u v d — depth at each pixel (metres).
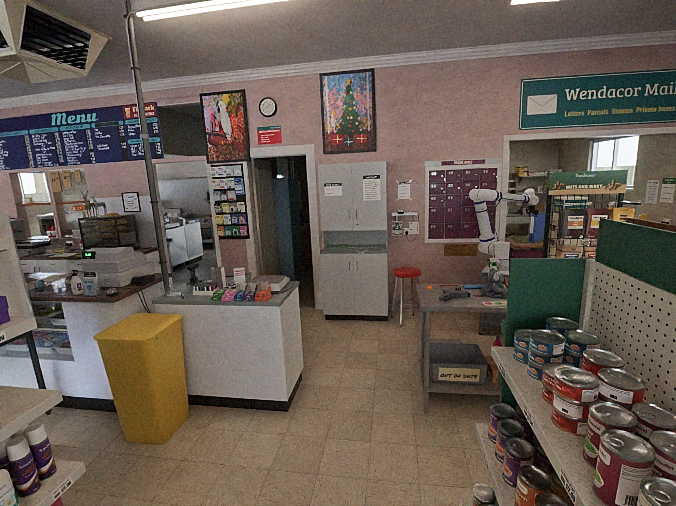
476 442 2.222
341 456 2.164
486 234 3.688
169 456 2.217
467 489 1.887
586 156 5.797
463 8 2.817
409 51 3.760
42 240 4.852
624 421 0.622
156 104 4.457
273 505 1.847
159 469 2.114
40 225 7.354
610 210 2.219
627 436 0.585
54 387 2.738
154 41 3.175
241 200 4.536
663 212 4.130
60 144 4.800
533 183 6.958
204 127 4.399
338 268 4.101
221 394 2.667
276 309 2.438
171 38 3.133
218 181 4.510
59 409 2.737
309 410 2.620
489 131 3.913
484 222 3.651
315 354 3.471
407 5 2.735
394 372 3.083
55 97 4.632
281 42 3.363
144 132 2.616
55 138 4.793
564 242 2.680
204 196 9.955
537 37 3.480
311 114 4.186
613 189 2.356
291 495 1.903
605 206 5.295
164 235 4.951
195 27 2.942
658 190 4.204
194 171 8.740
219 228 4.608
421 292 2.605
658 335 0.766
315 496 1.891
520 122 3.837
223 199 4.515
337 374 3.094
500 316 3.623
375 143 4.110
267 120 4.284
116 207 4.871
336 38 3.329
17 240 4.945
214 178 4.531
